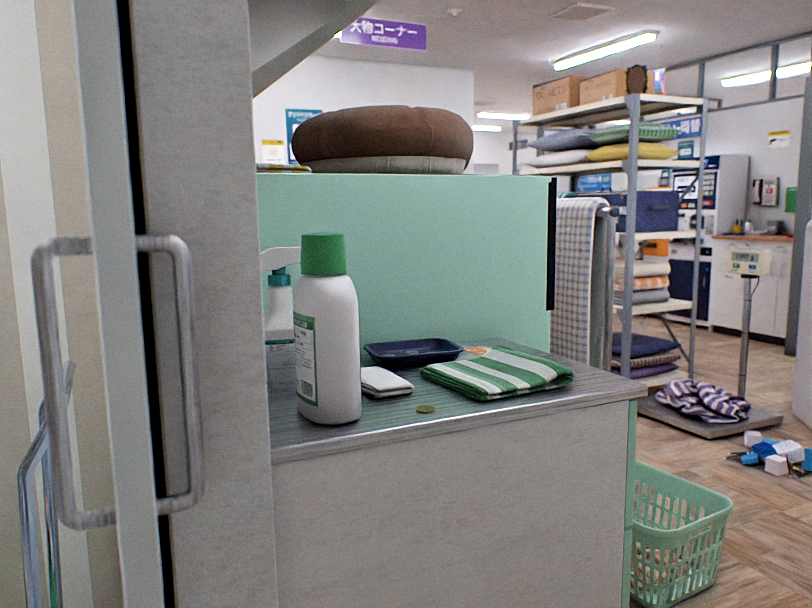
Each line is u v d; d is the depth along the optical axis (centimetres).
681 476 282.1
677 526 214.7
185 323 56.8
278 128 593.9
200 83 58.2
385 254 121.8
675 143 671.1
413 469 81.3
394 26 423.9
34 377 154.4
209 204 59.9
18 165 147.3
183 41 57.1
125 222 46.2
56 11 146.5
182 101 57.7
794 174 558.3
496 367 100.6
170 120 57.5
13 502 156.0
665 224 391.7
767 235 566.1
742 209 599.7
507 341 128.1
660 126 379.5
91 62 43.9
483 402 88.4
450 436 83.1
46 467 141.8
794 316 495.1
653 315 691.6
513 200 132.5
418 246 124.6
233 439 63.8
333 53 592.5
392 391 91.4
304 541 76.2
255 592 66.9
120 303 46.7
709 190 590.8
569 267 248.7
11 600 158.7
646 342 403.3
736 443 319.9
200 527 63.5
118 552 168.1
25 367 153.3
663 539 181.5
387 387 90.8
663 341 407.6
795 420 352.4
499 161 1233.5
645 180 712.2
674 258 634.0
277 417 83.3
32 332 152.9
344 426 79.5
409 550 82.7
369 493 79.1
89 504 163.5
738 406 335.9
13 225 148.4
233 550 65.3
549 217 137.4
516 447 87.9
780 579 204.0
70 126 150.7
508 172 1245.4
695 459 300.7
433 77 653.5
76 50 43.5
